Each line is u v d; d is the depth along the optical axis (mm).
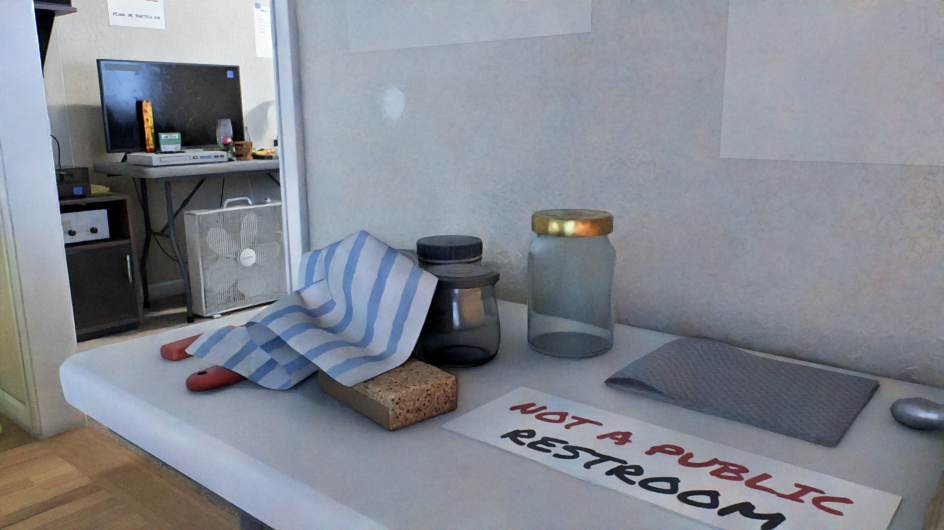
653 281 782
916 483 447
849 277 654
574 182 826
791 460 477
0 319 2279
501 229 907
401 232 1026
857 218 642
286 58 1104
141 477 1956
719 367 634
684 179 740
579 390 600
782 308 698
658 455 483
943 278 607
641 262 788
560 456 482
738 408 548
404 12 952
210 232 3408
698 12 703
